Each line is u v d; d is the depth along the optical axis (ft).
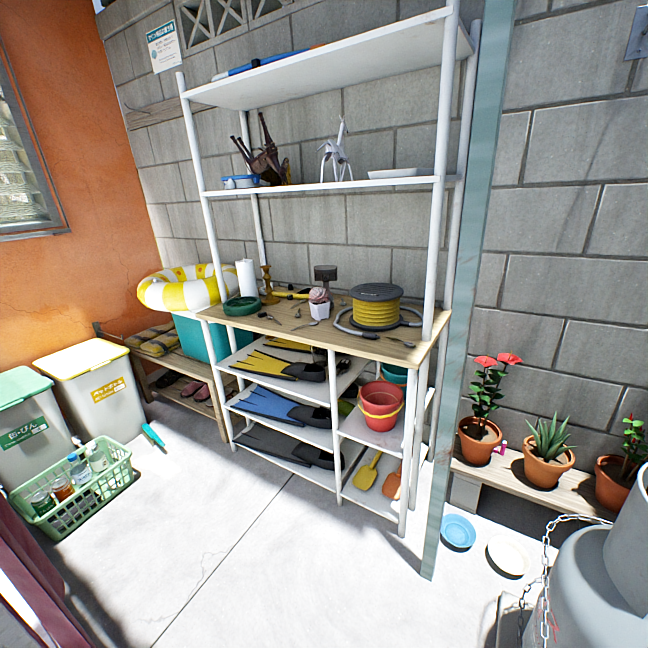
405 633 3.045
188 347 5.556
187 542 3.983
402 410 3.996
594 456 3.685
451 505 4.236
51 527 3.931
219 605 3.344
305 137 4.055
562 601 1.919
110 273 6.004
